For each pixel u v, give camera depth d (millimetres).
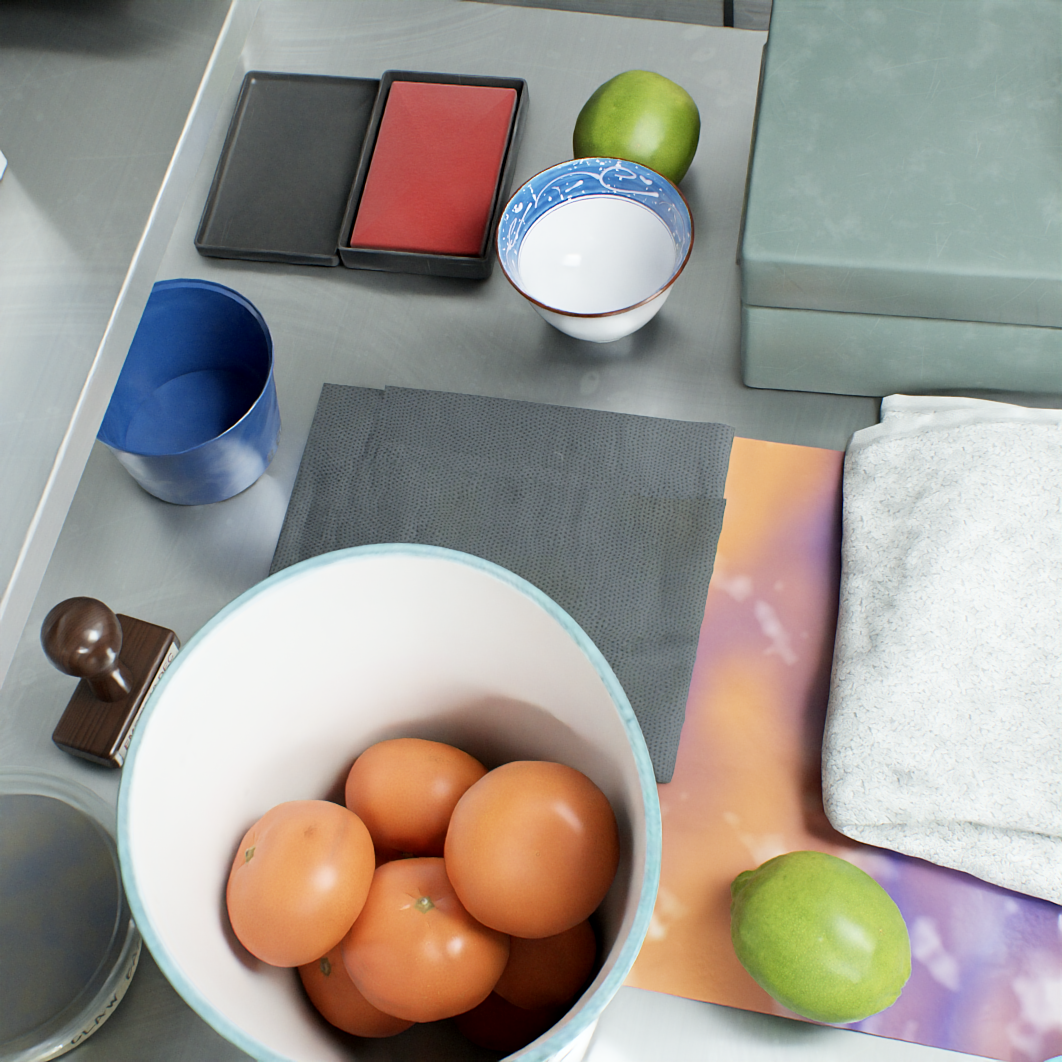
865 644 779
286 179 962
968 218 793
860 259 789
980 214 793
